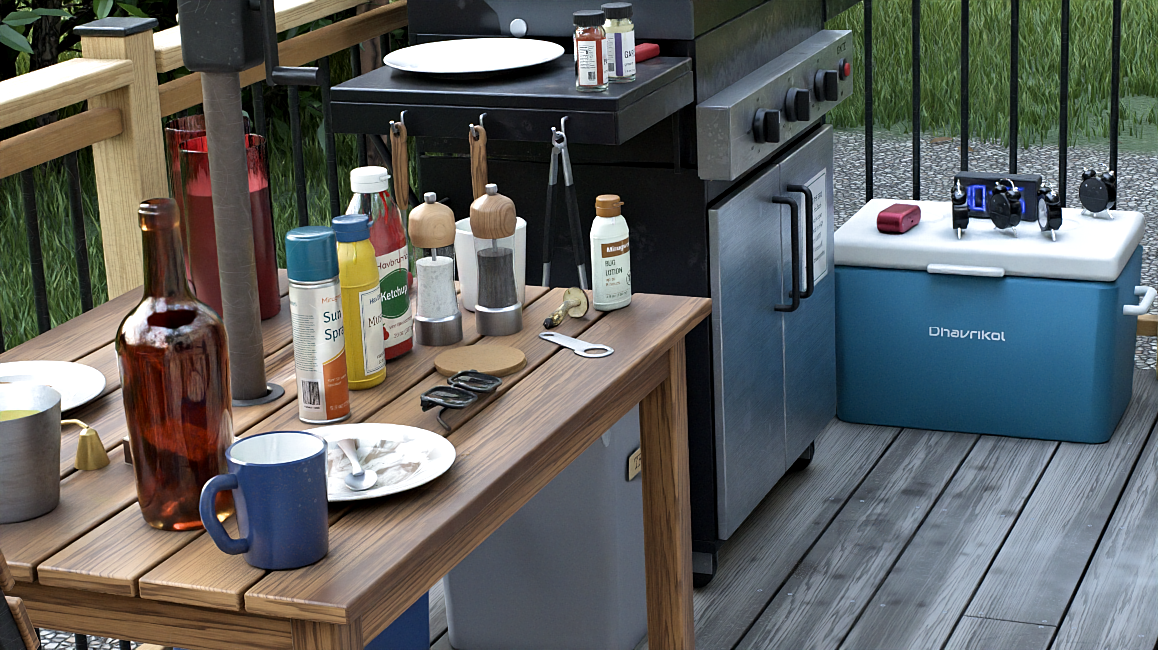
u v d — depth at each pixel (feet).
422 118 10.255
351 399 7.548
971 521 12.493
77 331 8.466
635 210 11.195
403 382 7.697
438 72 10.254
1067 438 13.602
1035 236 13.596
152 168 9.979
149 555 6.311
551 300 8.574
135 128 9.834
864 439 13.831
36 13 17.361
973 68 25.371
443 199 11.533
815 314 12.746
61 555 6.341
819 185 12.637
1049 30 27.350
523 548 10.845
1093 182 13.871
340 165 22.552
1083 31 26.978
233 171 7.363
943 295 13.607
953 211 13.568
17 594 6.463
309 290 7.183
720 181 11.237
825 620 11.333
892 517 12.602
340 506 6.606
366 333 7.581
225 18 7.144
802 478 13.243
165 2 22.556
